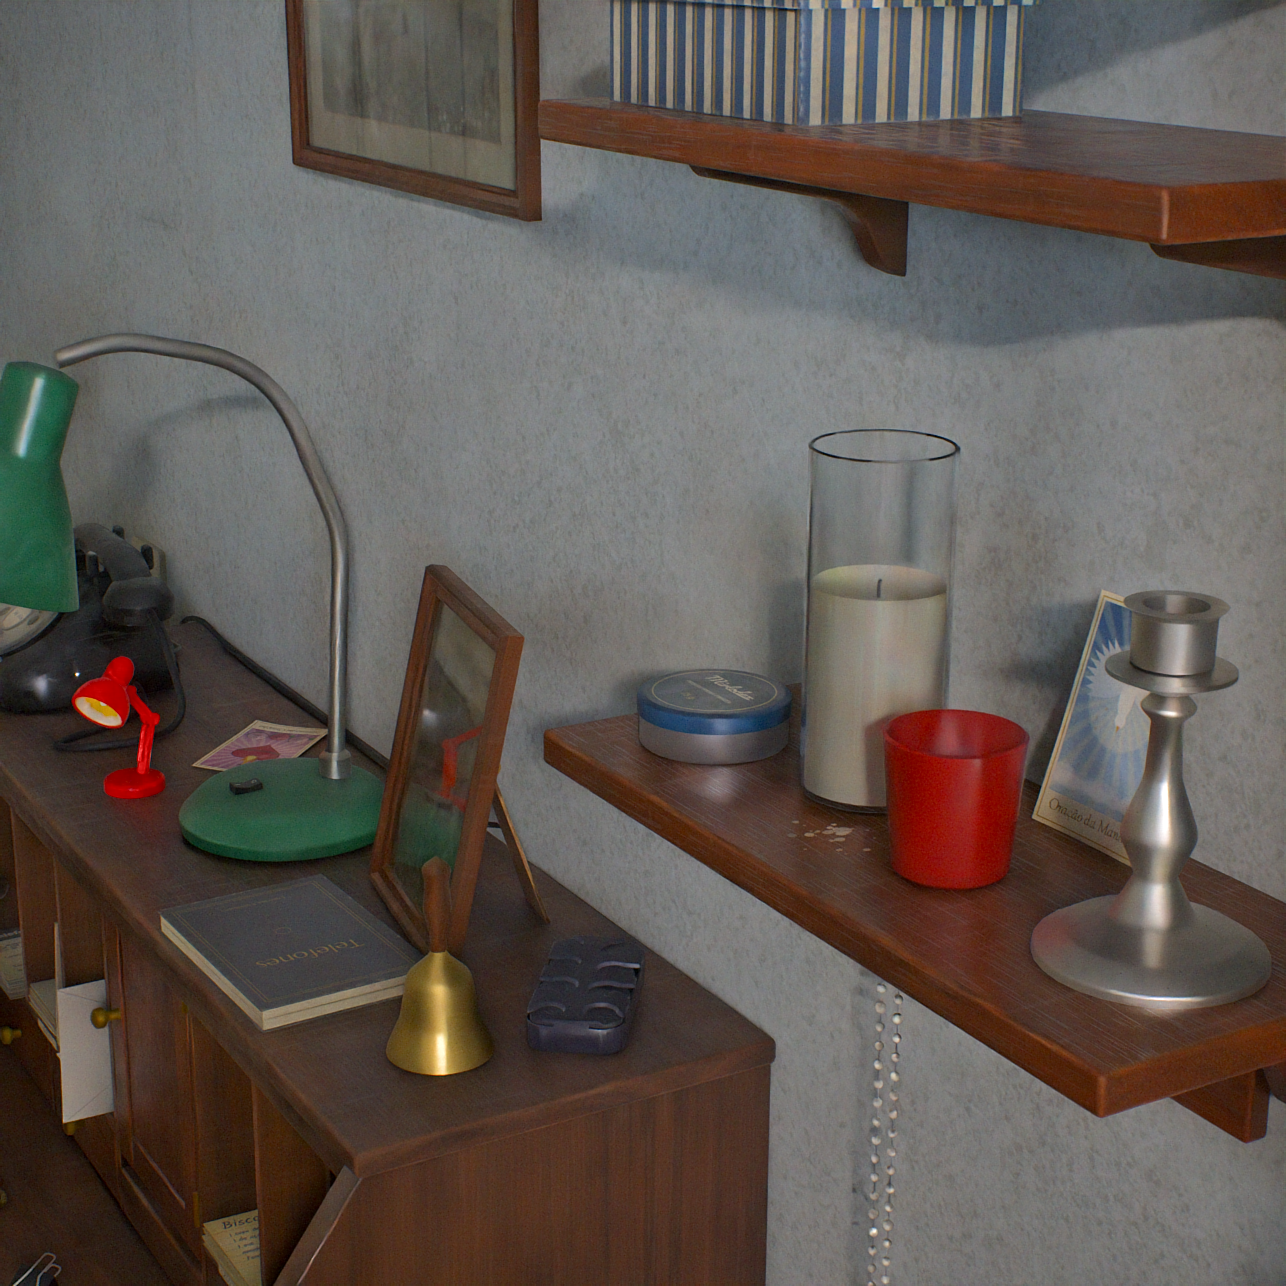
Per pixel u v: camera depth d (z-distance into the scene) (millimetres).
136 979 1632
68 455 2357
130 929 1488
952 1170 1170
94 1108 1732
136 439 2155
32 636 1825
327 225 1689
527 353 1444
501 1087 1237
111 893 1493
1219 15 898
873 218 1074
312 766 1617
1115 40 949
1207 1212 1006
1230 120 901
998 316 1040
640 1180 1276
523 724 1527
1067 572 1024
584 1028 1268
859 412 1144
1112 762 985
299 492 1816
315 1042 1285
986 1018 845
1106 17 952
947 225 1062
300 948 1370
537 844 1535
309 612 1835
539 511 1462
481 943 1411
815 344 1169
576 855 1487
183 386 2018
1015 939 898
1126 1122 1045
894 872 961
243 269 1850
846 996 1233
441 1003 1248
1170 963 850
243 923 1404
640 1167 1273
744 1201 1319
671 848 1376
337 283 1689
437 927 1249
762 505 1234
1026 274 1019
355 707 1780
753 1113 1305
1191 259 779
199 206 1917
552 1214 1251
